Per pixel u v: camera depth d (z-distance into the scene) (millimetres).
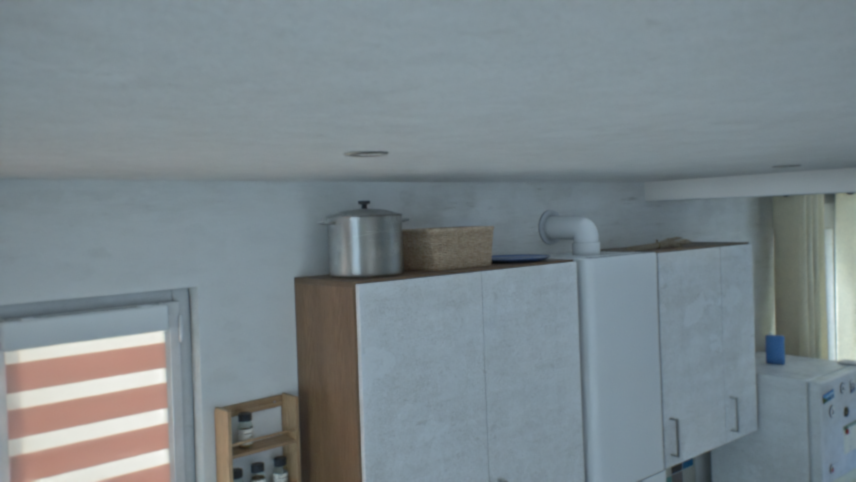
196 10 447
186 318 2221
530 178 2777
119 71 617
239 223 2269
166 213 2127
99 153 1298
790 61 680
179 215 2151
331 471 2269
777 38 583
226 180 2231
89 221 1996
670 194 3560
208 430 2208
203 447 2199
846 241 4826
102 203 2017
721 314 3447
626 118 1049
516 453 2559
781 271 4268
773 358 3901
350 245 2253
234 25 483
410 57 593
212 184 2214
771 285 4506
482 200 2944
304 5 442
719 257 3437
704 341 3352
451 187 2836
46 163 1467
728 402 3483
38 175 1789
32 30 484
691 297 3284
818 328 4342
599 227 3434
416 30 508
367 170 1968
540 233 3156
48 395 1945
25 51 540
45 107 790
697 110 996
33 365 1922
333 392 2243
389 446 2204
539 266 2639
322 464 2307
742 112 1040
